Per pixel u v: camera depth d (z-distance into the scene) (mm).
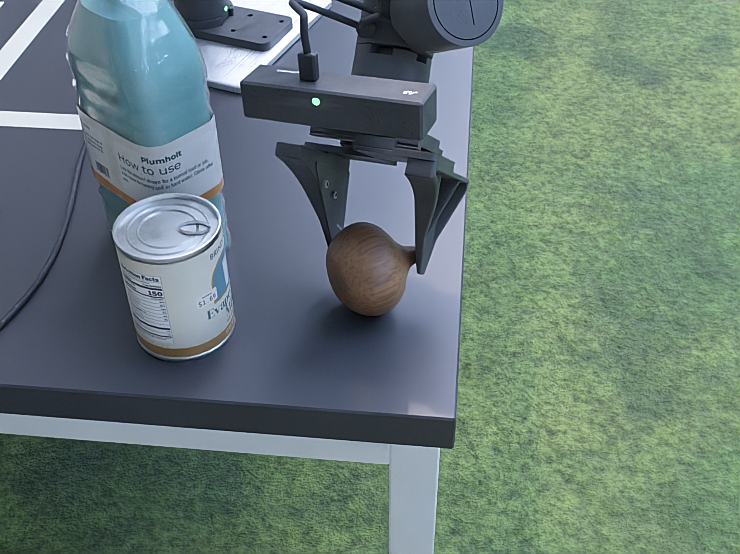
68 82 1014
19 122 955
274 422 683
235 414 681
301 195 857
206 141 715
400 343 715
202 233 663
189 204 690
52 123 953
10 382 691
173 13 667
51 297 759
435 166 633
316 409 669
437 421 662
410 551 790
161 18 657
